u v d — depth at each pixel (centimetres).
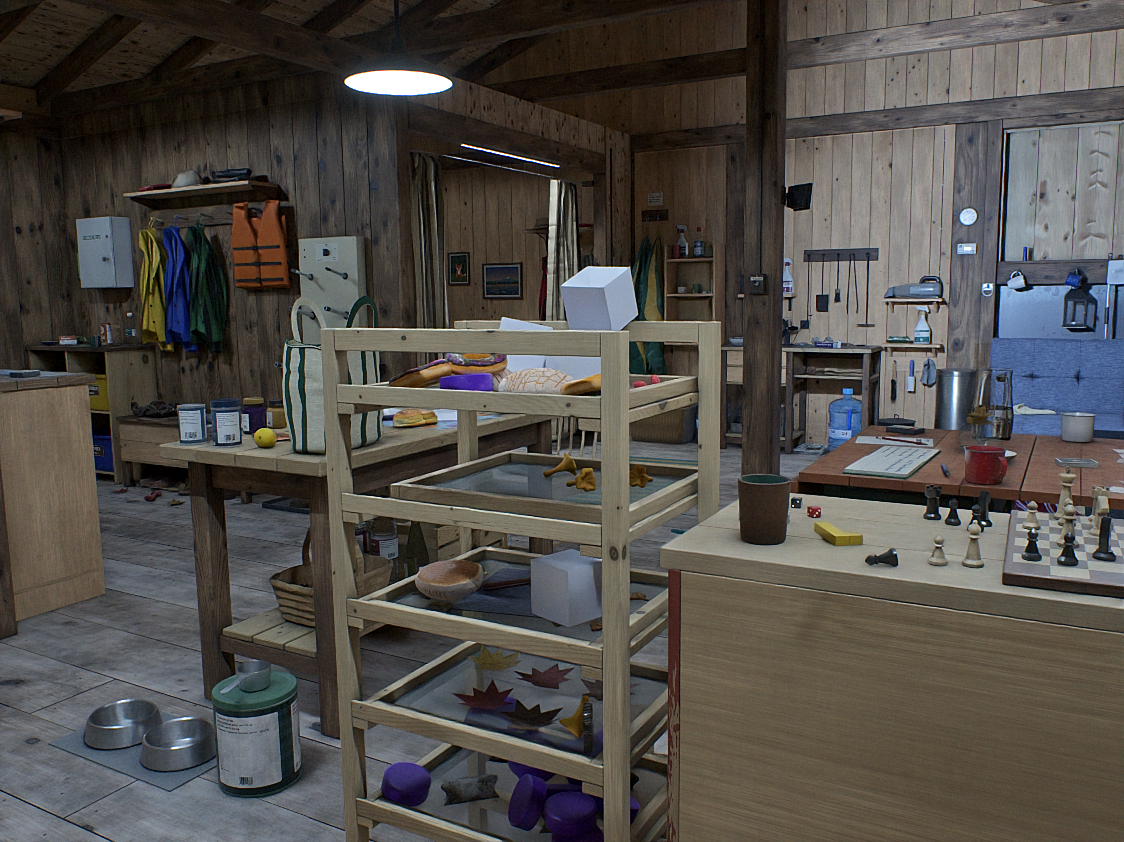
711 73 545.3
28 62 596.3
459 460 185.5
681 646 124.9
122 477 600.2
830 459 247.5
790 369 667.1
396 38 293.2
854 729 114.5
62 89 614.6
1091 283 612.5
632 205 754.3
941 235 645.5
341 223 523.4
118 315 631.2
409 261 512.1
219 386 589.8
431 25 472.1
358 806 159.4
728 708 122.6
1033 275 620.2
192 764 234.2
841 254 678.0
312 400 238.0
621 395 125.2
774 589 117.5
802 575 115.5
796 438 709.5
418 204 533.5
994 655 105.4
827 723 116.2
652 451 694.3
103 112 613.5
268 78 534.3
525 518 134.9
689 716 125.6
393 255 508.0
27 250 625.3
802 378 690.3
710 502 160.0
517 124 600.3
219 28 391.2
